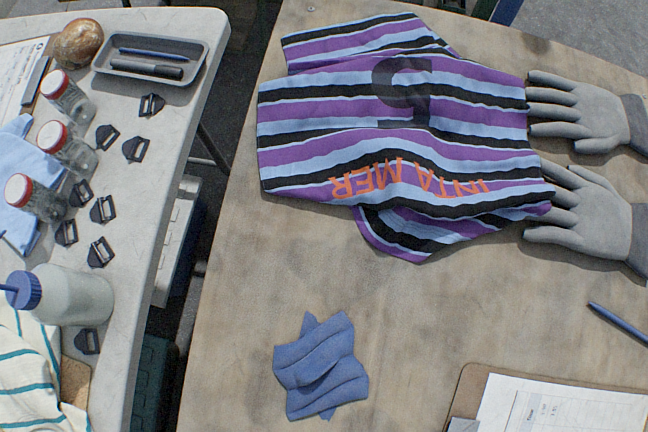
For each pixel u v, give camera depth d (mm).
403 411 400
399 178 413
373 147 437
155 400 949
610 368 403
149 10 616
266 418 399
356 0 540
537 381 400
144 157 542
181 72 561
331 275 440
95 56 564
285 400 404
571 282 434
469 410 395
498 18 780
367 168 442
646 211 438
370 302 432
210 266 442
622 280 432
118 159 542
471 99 473
